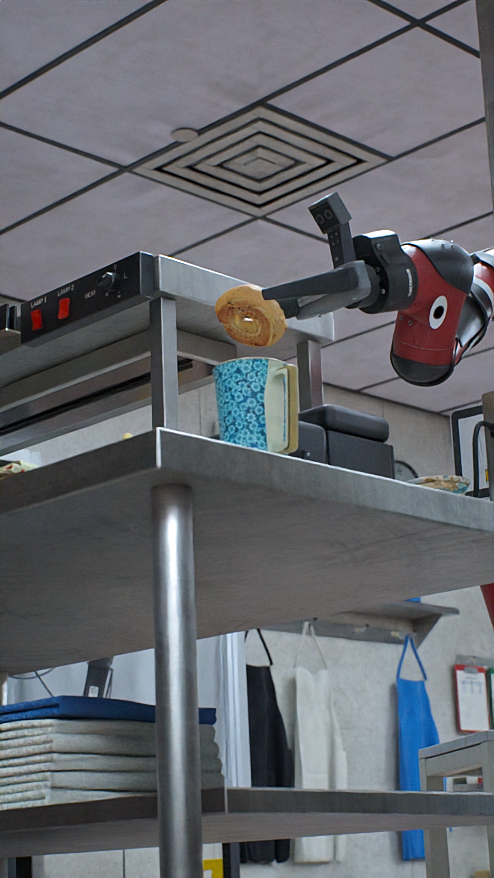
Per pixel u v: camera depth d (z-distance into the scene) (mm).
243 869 6624
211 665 4900
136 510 1651
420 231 5903
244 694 4804
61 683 5408
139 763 1840
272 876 6729
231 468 1558
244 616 2312
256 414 1696
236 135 5088
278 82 4775
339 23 4461
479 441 2737
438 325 2207
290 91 4830
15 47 4523
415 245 2180
